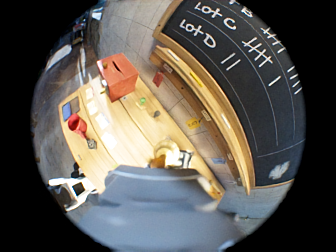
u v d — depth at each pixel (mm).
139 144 439
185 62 273
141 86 541
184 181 70
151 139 475
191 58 248
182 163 446
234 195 548
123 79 337
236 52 142
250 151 262
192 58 246
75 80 917
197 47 212
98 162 315
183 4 94
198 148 564
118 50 535
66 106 265
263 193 229
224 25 100
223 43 149
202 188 56
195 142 551
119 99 457
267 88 124
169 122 553
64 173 476
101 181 287
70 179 186
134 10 182
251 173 282
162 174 80
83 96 349
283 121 102
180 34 208
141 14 202
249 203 400
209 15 97
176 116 540
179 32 204
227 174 483
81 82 990
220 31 125
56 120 604
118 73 331
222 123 244
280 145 124
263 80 124
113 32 410
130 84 416
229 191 576
